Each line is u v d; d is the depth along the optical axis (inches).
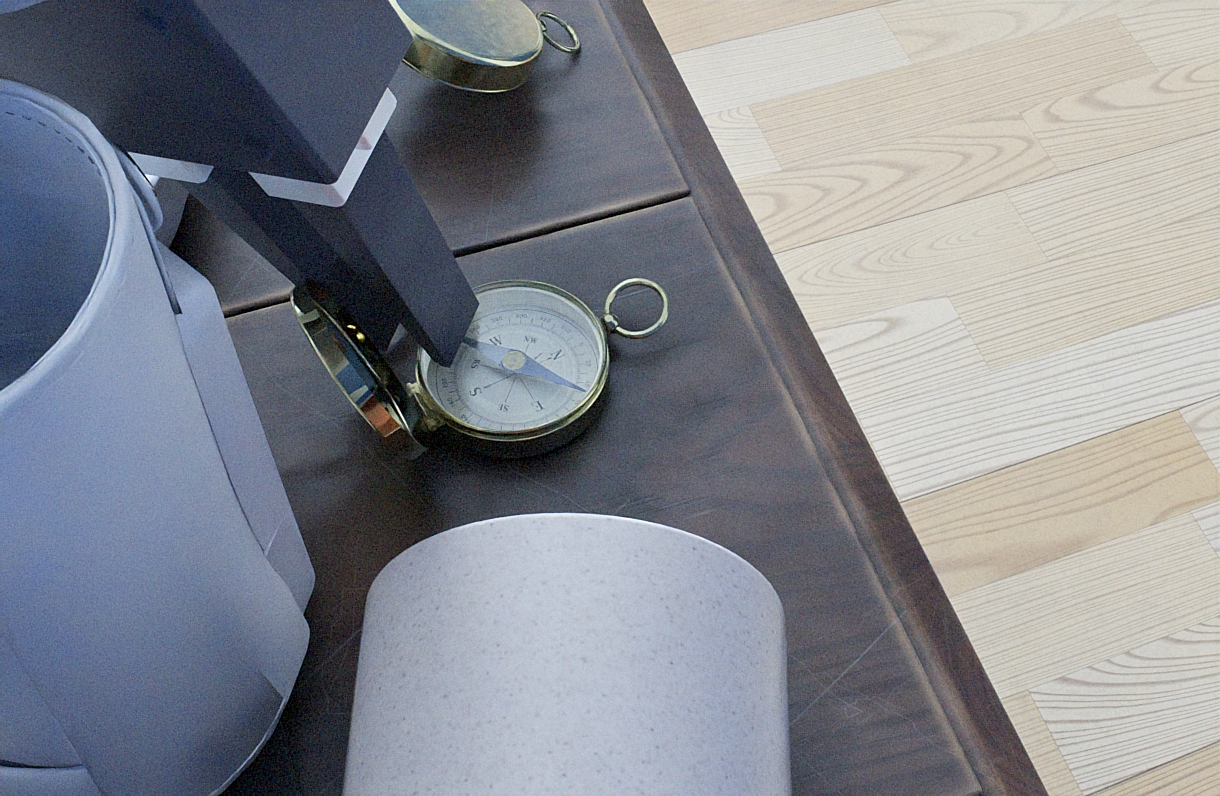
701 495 15.17
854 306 42.08
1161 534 37.78
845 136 46.08
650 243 17.18
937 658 14.18
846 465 15.55
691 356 16.23
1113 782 33.69
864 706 13.81
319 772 13.25
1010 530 37.79
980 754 13.57
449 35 17.33
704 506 15.09
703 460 15.43
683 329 16.45
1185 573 37.09
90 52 11.63
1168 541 37.65
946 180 45.07
